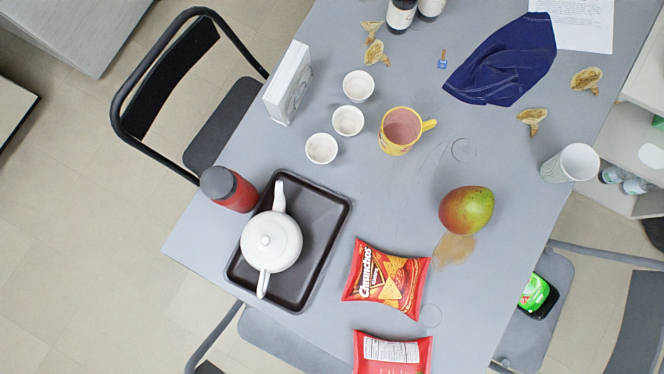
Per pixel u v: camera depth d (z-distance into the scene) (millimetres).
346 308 893
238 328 1161
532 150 949
